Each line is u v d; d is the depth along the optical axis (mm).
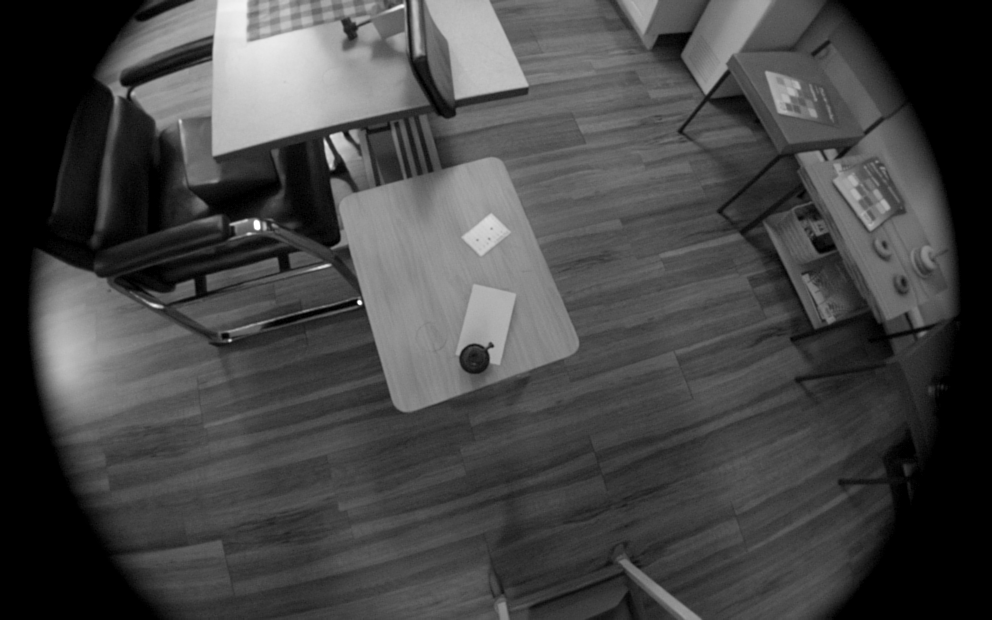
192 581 1152
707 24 1675
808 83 1333
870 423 1435
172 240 775
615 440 1375
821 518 1320
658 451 1371
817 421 1428
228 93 836
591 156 1717
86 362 1335
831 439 1409
